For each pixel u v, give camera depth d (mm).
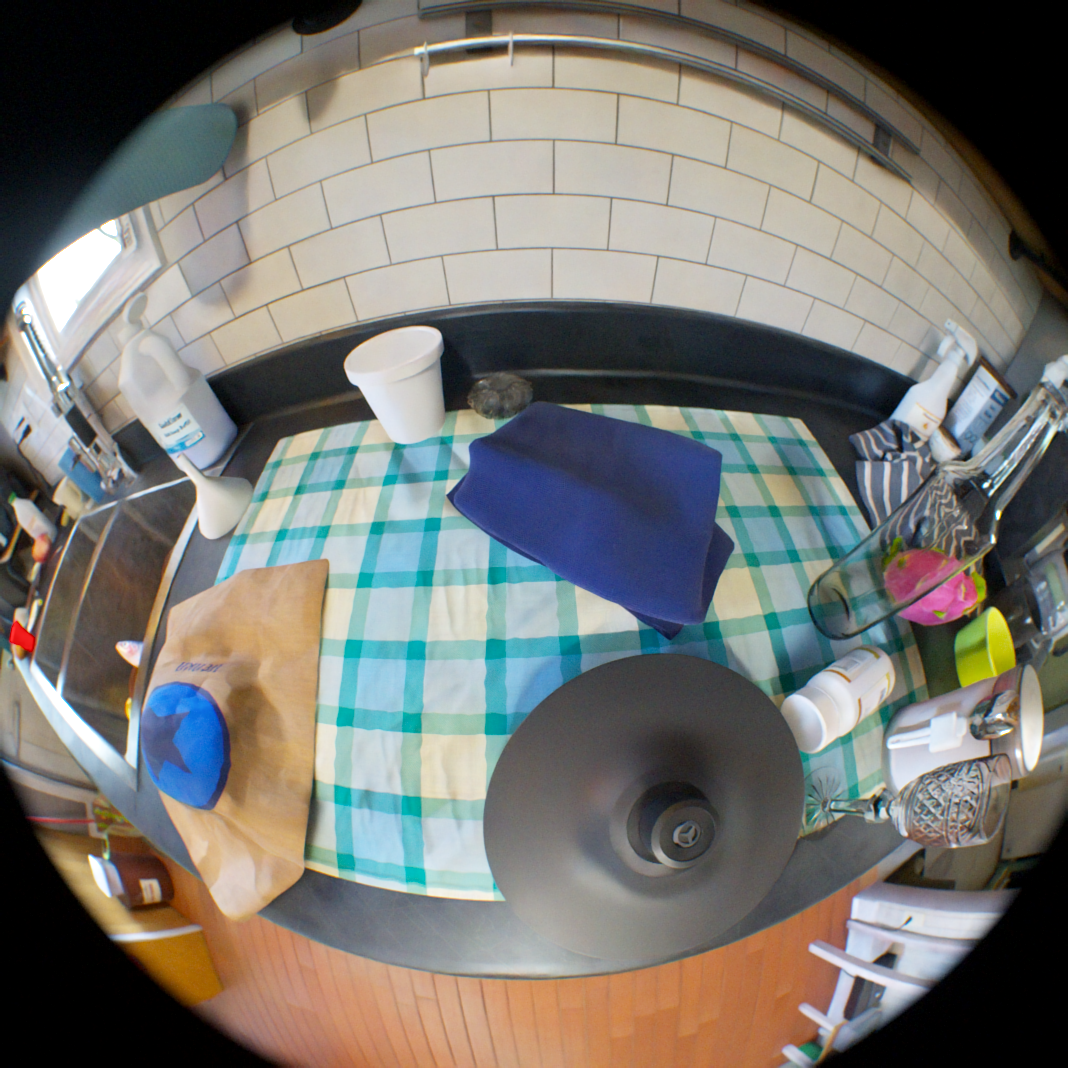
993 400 245
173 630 213
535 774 165
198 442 313
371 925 119
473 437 352
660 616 228
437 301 336
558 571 256
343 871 140
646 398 395
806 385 414
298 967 357
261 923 443
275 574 257
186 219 121
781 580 261
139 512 374
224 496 281
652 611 229
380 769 186
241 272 227
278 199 170
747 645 232
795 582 260
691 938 102
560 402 386
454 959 110
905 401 354
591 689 191
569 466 292
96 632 244
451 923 129
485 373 410
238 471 344
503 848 142
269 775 154
